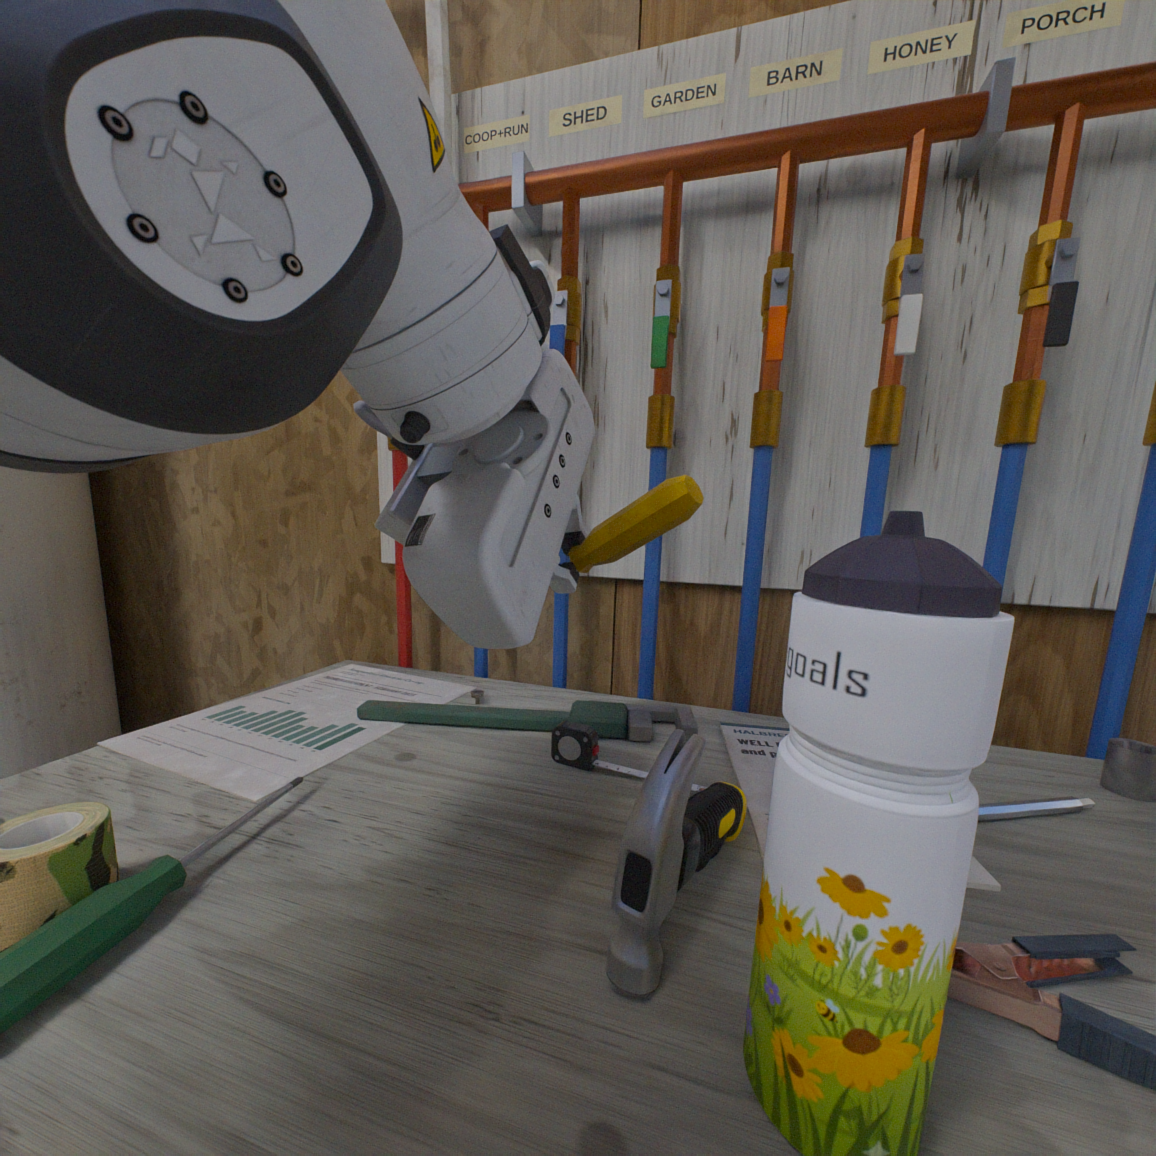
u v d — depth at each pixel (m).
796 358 0.566
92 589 0.789
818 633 0.151
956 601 0.133
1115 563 0.511
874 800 0.143
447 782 0.389
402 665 0.723
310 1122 0.169
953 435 0.535
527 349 0.215
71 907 0.228
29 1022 0.198
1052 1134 0.172
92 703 0.780
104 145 0.089
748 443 0.594
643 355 0.613
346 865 0.293
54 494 0.710
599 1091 0.181
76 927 0.216
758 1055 0.178
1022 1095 0.184
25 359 0.096
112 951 0.231
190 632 0.938
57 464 0.175
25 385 0.104
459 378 0.198
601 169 0.542
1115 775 0.407
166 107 0.095
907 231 0.478
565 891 0.278
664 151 0.523
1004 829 0.352
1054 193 0.444
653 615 0.607
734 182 0.558
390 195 0.142
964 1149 0.167
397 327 0.179
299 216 0.118
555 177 0.557
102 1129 0.165
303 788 0.374
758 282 0.566
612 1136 0.168
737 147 0.503
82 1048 0.189
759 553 0.561
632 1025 0.205
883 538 0.151
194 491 0.883
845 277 0.541
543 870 0.295
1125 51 0.454
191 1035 0.195
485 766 0.417
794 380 0.570
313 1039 0.195
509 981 0.223
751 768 0.421
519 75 0.624
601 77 0.581
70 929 0.215
